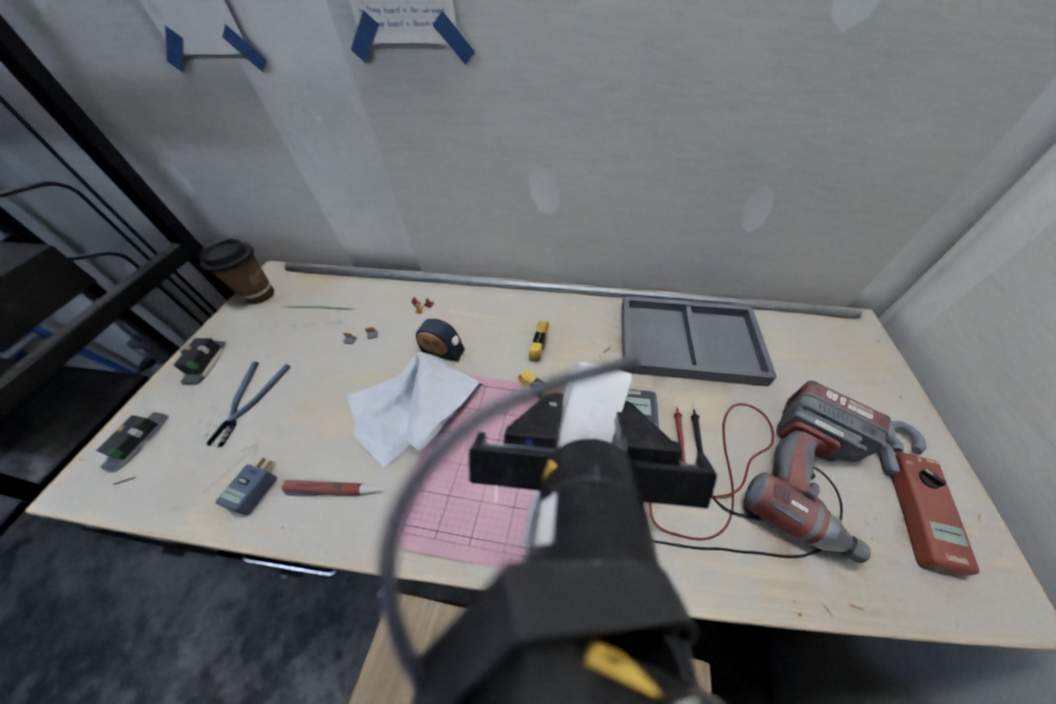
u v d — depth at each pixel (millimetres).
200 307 877
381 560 81
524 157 605
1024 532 485
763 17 429
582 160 597
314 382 632
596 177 618
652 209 652
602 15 448
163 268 730
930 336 662
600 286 804
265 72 540
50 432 654
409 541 467
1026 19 391
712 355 668
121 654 1049
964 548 434
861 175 559
